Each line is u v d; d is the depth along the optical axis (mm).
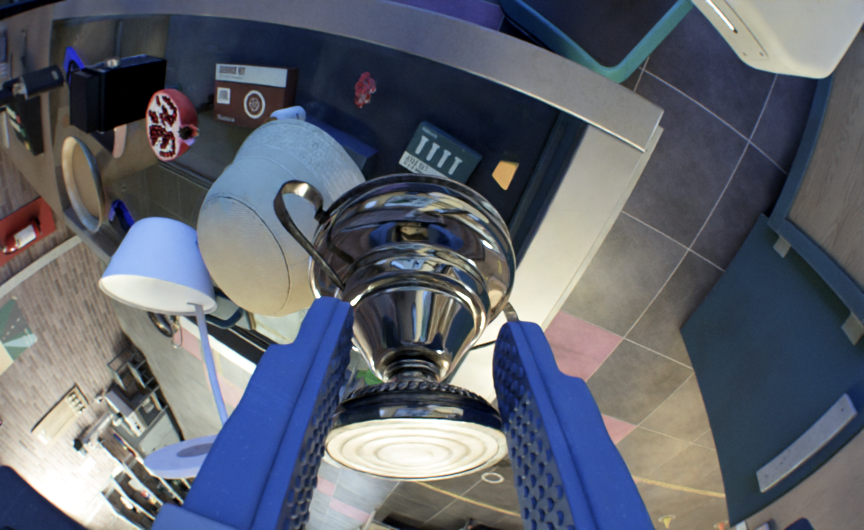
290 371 65
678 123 998
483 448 93
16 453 1529
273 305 356
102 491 3037
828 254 584
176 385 3352
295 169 343
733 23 183
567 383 73
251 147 366
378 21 300
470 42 290
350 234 124
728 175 1005
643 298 1341
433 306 115
